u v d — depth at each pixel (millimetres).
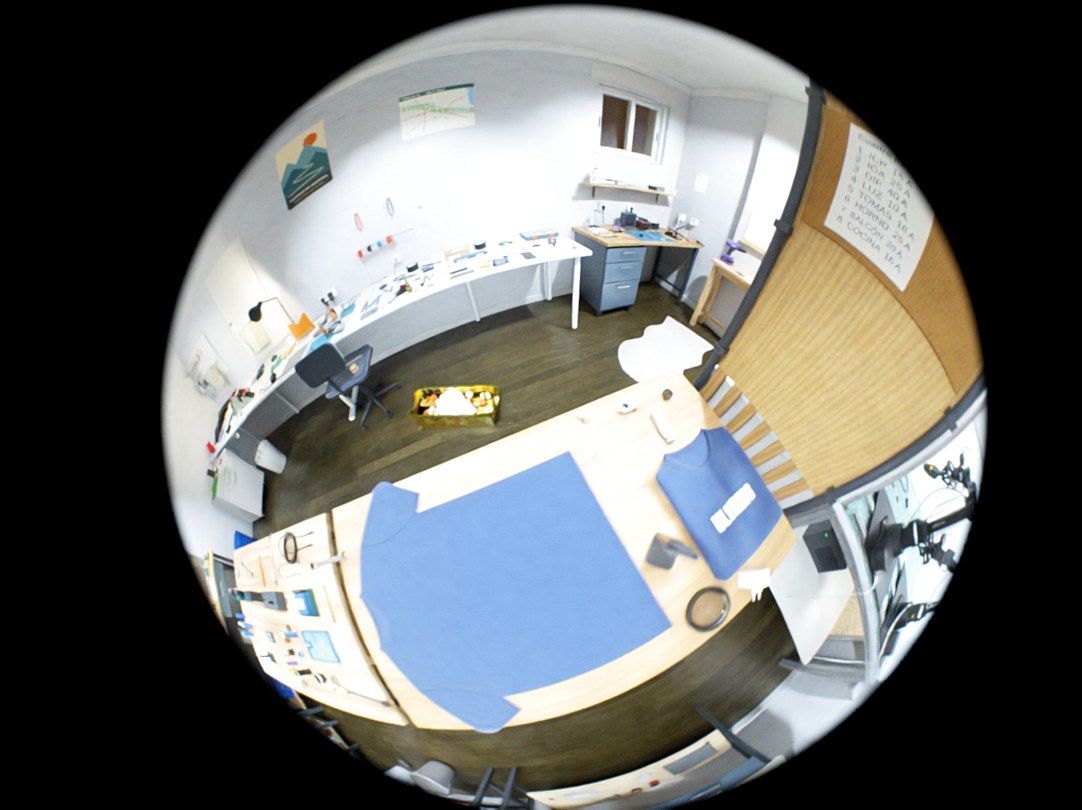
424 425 1375
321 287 935
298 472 1078
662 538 402
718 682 536
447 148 718
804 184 145
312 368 775
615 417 620
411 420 1440
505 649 302
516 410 1515
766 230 1059
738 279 1418
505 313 2111
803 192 162
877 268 112
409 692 171
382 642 242
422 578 368
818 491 397
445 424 1385
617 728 416
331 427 1354
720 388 700
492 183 1111
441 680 222
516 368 1715
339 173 394
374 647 227
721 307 1895
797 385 415
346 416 1424
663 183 1522
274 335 797
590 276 1872
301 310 910
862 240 112
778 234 274
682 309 2300
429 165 768
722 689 492
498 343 1867
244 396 528
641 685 612
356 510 428
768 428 541
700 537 416
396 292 1066
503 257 1268
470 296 1766
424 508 463
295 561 271
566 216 1598
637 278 1847
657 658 292
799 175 137
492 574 396
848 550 311
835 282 224
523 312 2120
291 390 1233
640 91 564
